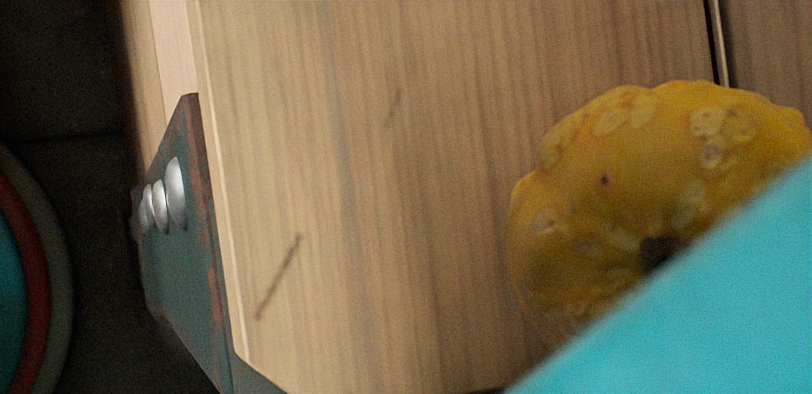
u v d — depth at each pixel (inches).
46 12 40.97
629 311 2.82
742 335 2.51
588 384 2.70
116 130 41.43
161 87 14.86
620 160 7.05
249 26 8.82
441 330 9.14
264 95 8.83
